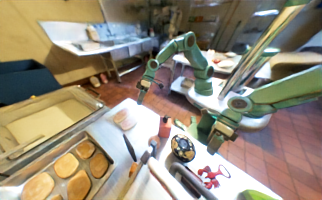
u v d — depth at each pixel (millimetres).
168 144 637
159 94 2374
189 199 294
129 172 499
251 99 406
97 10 2310
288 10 501
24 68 1826
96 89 2452
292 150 1616
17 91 1598
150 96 2307
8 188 509
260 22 3662
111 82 2702
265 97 389
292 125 1912
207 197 297
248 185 545
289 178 1388
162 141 649
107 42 2501
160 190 481
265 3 3490
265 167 1428
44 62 2013
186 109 2033
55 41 1992
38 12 1818
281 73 1984
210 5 4035
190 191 505
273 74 1963
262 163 1454
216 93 879
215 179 539
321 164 1539
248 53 611
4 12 1662
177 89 2159
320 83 346
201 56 711
